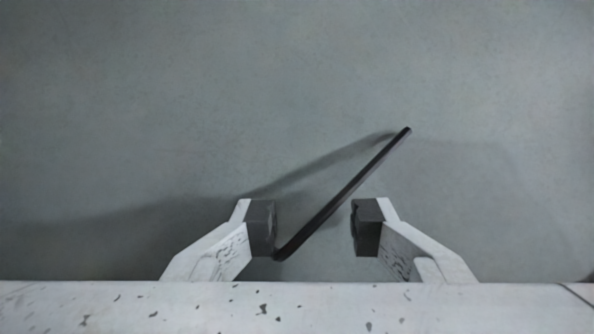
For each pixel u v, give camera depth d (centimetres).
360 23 11.7
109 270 11.4
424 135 11.5
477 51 11.6
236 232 8.3
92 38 11.8
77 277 11.4
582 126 11.4
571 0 11.6
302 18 11.7
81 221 11.5
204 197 11.5
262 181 11.5
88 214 11.5
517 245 11.3
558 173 11.4
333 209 9.3
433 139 11.5
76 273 11.4
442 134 11.5
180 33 11.7
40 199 11.6
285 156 11.5
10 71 11.7
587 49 11.5
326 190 11.5
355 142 11.5
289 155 11.5
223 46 11.7
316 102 11.6
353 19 11.7
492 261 11.3
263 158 11.5
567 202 11.3
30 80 11.7
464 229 11.3
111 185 11.5
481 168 11.4
